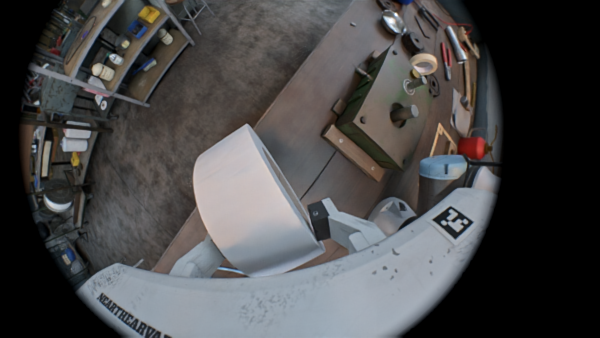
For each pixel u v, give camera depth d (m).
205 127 1.208
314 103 0.306
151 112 1.259
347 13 0.313
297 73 0.312
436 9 0.288
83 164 1.078
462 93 0.267
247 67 1.214
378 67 0.228
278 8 1.235
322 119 0.303
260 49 1.217
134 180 1.237
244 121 1.188
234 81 1.214
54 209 0.730
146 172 1.229
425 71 0.259
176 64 1.270
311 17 1.206
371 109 0.212
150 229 1.196
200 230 0.307
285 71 1.190
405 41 0.287
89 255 1.265
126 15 0.730
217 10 1.282
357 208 0.285
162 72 1.163
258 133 0.310
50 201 0.682
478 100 0.248
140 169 1.237
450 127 0.270
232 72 1.220
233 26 1.252
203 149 1.199
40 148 0.496
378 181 0.265
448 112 0.273
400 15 0.301
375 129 0.210
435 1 0.286
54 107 0.548
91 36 0.452
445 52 0.280
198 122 1.215
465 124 0.243
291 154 0.303
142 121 1.263
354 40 0.307
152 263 1.174
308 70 0.311
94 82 0.858
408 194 0.275
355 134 0.244
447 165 0.116
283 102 0.310
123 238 1.218
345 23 0.311
